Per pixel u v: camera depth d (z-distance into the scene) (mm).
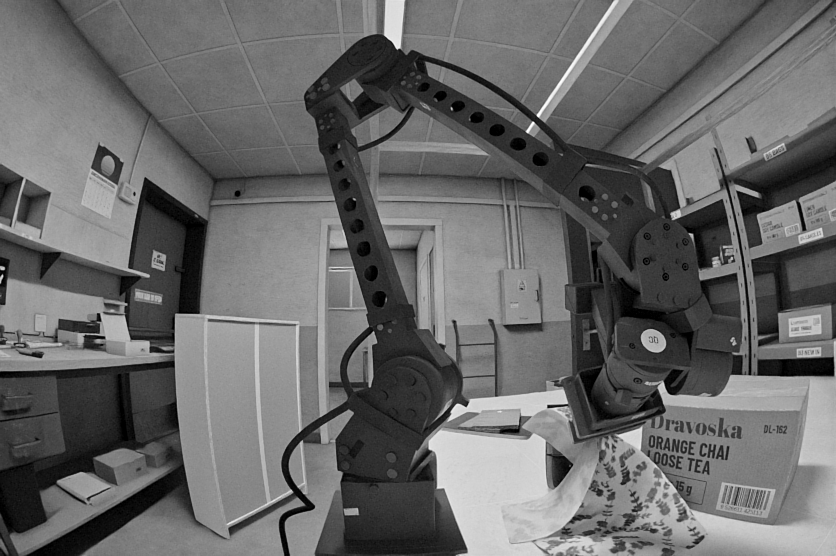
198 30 1204
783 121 878
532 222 3322
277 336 1705
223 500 1121
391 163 3012
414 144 1237
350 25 1411
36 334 838
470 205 3270
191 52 1344
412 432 257
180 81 1548
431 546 237
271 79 1746
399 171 3181
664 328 234
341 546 230
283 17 1282
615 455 326
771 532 128
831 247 688
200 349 1223
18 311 724
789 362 917
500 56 1666
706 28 1076
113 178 1489
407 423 263
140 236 2078
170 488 1360
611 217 260
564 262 3288
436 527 260
